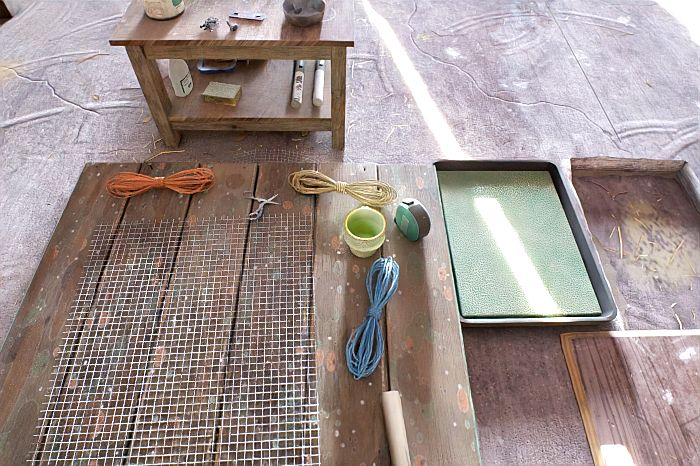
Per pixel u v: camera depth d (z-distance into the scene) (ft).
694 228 4.742
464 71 5.958
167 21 4.017
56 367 2.473
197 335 2.607
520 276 3.972
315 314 2.703
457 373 2.506
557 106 5.571
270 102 4.859
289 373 2.487
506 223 4.319
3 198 4.534
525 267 4.029
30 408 2.337
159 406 2.365
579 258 4.096
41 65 5.914
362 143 5.095
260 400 2.393
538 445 3.249
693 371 3.547
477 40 6.420
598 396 3.426
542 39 6.488
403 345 2.598
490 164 4.739
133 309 2.698
